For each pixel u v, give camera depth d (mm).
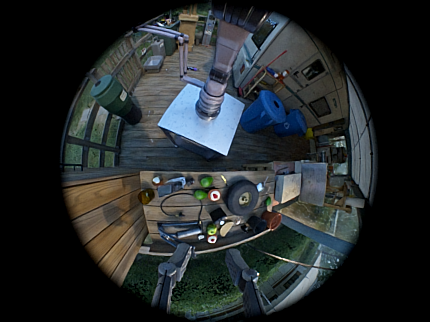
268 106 928
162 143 1190
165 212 440
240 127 1625
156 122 1157
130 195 367
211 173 541
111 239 144
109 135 1100
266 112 979
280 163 962
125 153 976
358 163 748
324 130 2510
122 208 277
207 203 525
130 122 931
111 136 1163
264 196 674
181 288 767
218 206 546
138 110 959
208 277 1152
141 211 454
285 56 662
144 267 938
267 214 612
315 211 2954
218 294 716
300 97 1468
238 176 599
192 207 494
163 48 862
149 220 401
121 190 296
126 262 151
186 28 671
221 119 658
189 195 493
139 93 1021
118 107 560
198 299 525
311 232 361
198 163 1357
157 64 911
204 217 513
